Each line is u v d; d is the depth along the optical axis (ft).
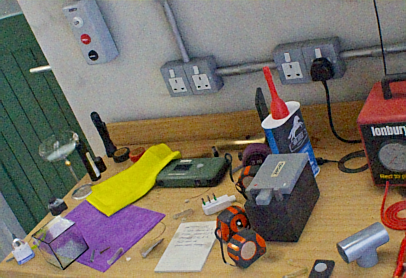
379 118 3.617
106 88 5.726
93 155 7.324
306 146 4.186
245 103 5.099
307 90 4.757
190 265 3.896
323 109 4.661
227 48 4.867
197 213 4.423
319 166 4.393
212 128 5.273
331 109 4.629
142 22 5.098
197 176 4.670
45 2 5.454
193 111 5.406
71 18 5.192
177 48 5.089
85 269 4.308
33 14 5.603
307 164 3.933
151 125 5.583
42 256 4.663
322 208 3.958
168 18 4.853
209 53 4.973
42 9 5.518
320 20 4.376
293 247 3.726
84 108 6.019
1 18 6.640
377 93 3.873
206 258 3.916
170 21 4.863
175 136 5.526
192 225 4.277
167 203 4.690
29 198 8.473
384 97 3.768
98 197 5.077
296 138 4.093
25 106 7.371
